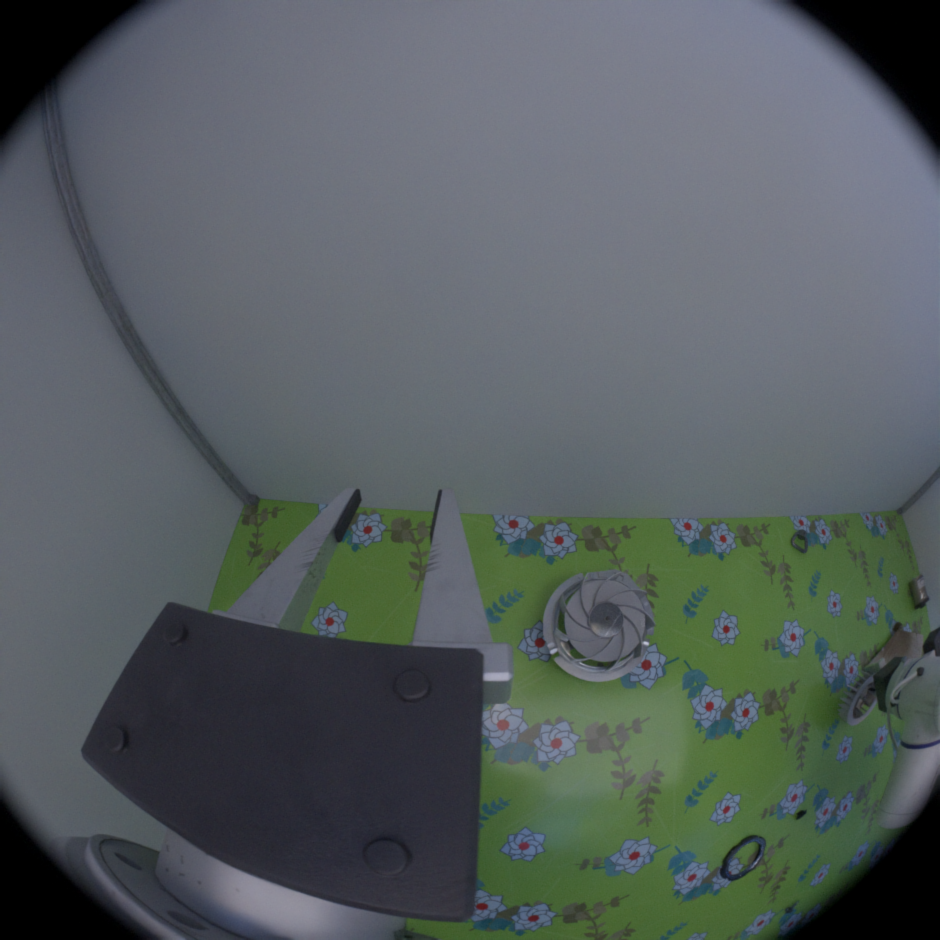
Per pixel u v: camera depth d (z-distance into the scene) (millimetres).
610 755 399
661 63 115
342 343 388
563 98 166
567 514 646
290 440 542
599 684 472
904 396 274
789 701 373
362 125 194
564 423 463
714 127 148
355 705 50
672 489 557
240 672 53
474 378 418
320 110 177
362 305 347
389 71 153
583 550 612
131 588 378
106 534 340
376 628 550
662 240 254
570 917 209
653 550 598
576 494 592
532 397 433
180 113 137
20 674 121
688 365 361
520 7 96
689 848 256
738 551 573
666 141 176
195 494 552
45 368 213
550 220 261
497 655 83
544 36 119
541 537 633
